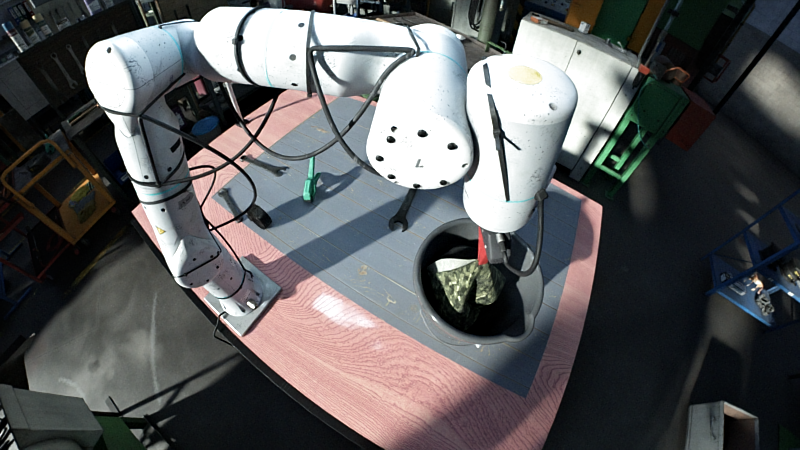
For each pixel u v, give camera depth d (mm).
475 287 634
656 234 2007
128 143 289
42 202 1989
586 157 2108
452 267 653
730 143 3491
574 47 1559
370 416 681
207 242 501
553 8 2734
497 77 203
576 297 892
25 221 1821
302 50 267
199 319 1505
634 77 1430
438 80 242
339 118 1422
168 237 425
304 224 1037
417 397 715
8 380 507
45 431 408
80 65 1357
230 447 1105
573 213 1116
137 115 251
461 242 829
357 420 672
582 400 1283
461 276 605
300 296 879
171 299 1557
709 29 1895
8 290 1364
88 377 1156
